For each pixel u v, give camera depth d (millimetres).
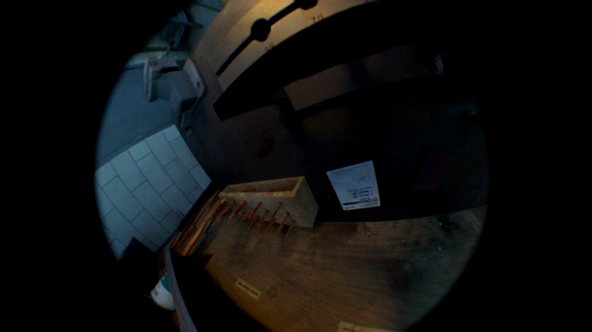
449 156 120
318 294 201
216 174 503
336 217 358
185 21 438
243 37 58
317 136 226
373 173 222
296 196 255
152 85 141
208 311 131
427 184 170
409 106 127
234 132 300
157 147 758
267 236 432
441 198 172
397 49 81
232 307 206
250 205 363
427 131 131
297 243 359
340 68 131
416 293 103
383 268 188
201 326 77
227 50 68
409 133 149
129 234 416
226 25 124
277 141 268
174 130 910
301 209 266
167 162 845
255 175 379
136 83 469
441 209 185
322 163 259
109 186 340
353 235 302
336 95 158
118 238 319
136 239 412
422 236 188
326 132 214
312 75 152
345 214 334
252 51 65
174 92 193
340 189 282
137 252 325
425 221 210
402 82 112
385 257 207
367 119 171
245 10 101
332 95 161
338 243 303
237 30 54
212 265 370
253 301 219
